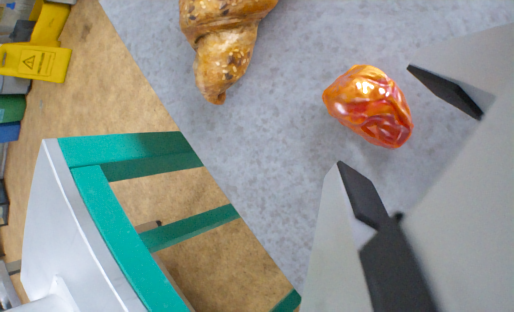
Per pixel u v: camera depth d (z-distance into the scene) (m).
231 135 0.169
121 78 1.574
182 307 0.216
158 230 0.589
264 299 1.269
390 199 0.132
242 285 1.317
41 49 1.691
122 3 0.207
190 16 0.127
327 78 0.139
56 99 2.046
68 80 1.917
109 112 1.656
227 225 1.314
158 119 1.449
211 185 1.330
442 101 0.115
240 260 1.304
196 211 1.392
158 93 0.193
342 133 0.139
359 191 0.089
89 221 0.210
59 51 1.803
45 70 1.799
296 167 0.152
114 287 0.188
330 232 0.079
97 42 1.687
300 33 0.142
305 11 0.139
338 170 0.100
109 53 1.622
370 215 0.078
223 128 0.171
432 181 0.121
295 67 0.146
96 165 0.253
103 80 1.669
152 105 1.462
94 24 1.702
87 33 1.751
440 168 0.119
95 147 0.263
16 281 3.841
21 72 1.662
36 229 0.258
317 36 0.139
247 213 0.170
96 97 1.721
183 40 0.179
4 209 3.281
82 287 0.214
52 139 0.230
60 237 0.222
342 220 0.077
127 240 0.225
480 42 0.053
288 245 0.160
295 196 0.154
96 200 0.229
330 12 0.134
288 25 0.145
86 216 0.210
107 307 0.196
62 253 0.225
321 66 0.140
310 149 0.148
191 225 0.659
